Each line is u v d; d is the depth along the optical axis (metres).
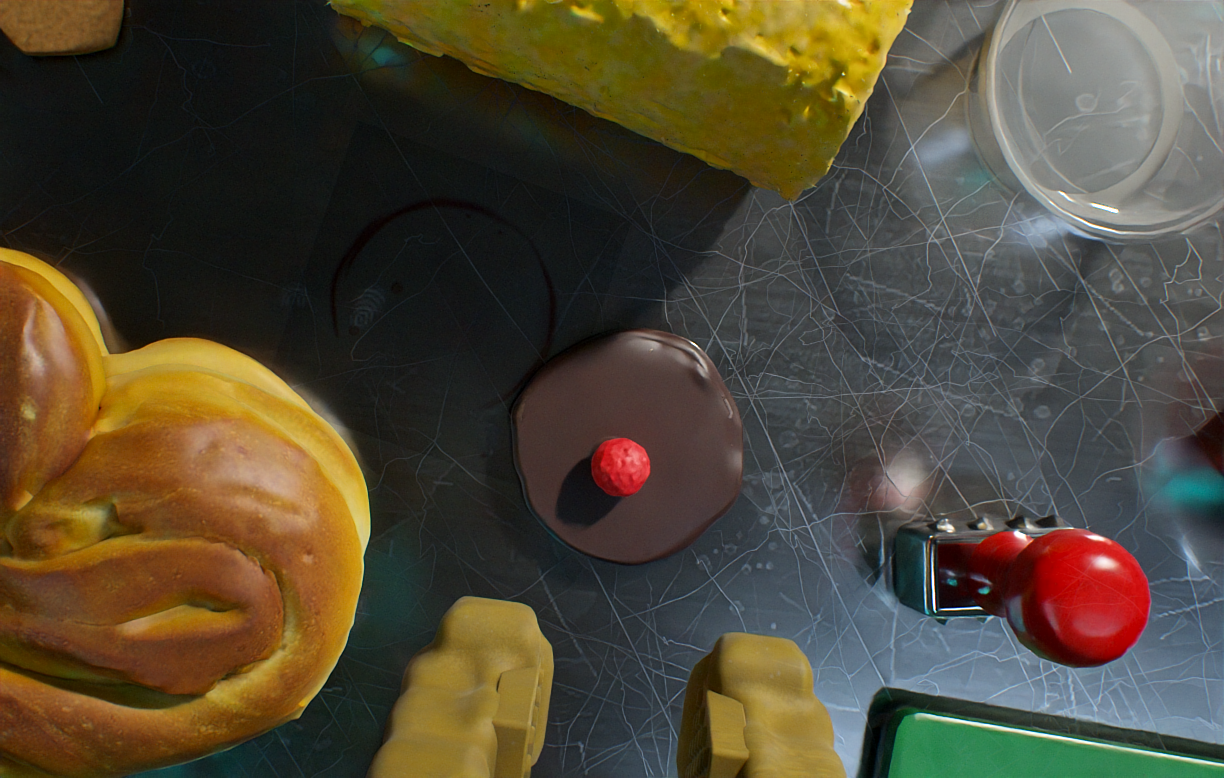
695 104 0.441
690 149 0.464
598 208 0.503
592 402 0.496
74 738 0.447
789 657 0.293
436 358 0.498
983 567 0.480
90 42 0.475
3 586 0.440
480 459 0.501
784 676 0.291
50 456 0.443
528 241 0.501
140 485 0.439
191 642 0.444
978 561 0.482
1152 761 0.514
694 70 0.433
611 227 0.504
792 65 0.430
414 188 0.496
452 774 0.250
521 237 0.500
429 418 0.499
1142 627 0.436
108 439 0.444
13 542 0.443
